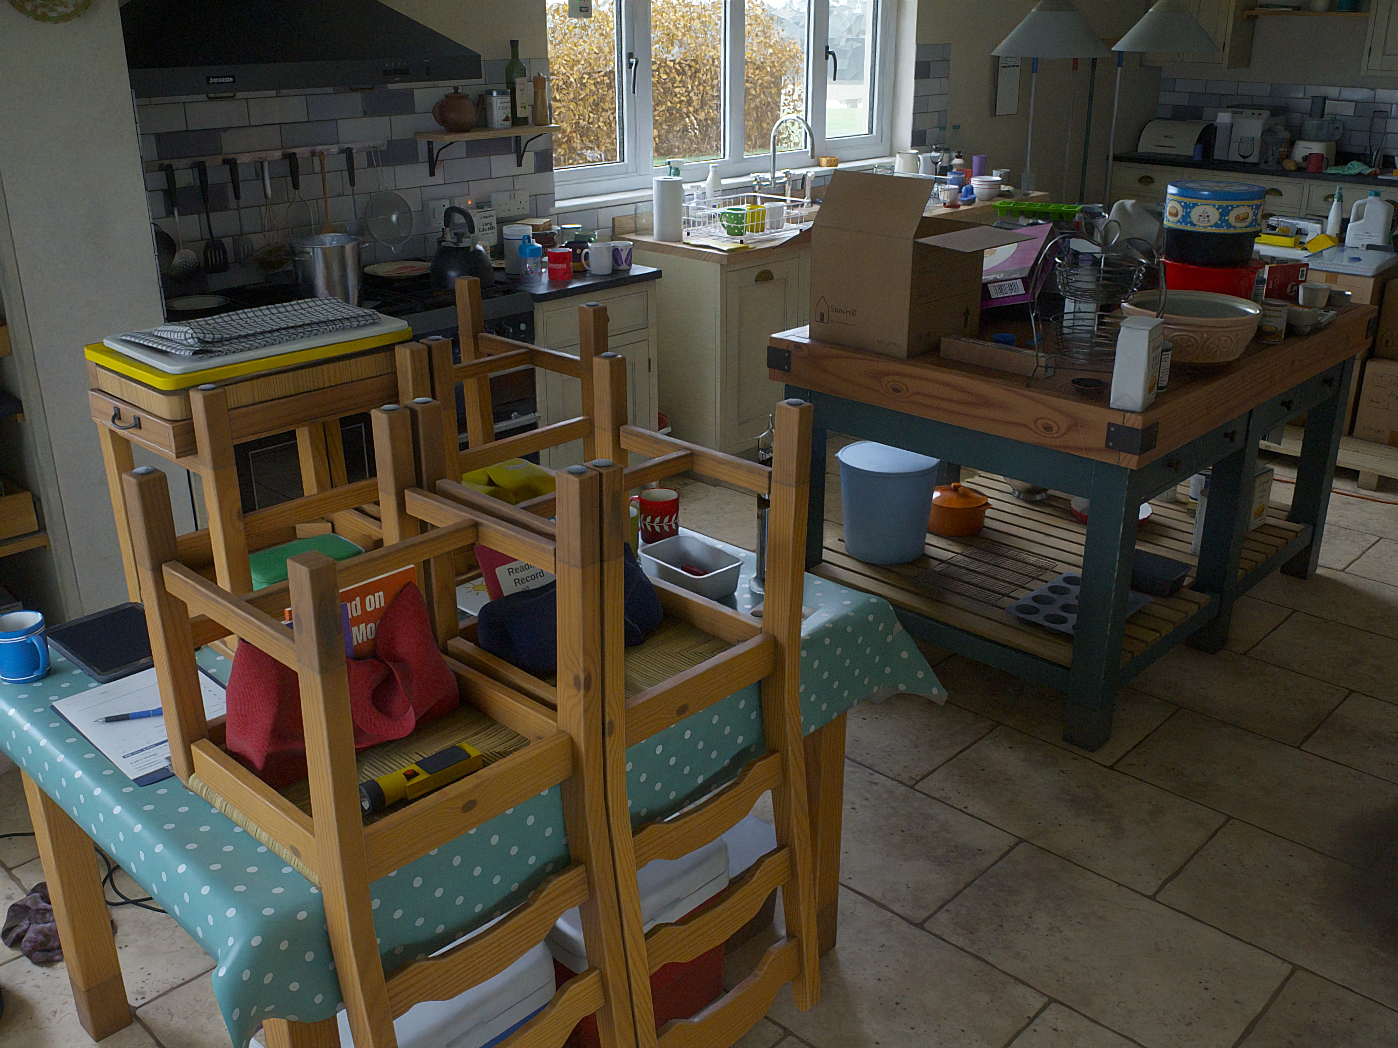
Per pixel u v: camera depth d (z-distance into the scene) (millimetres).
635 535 2477
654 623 2138
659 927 1943
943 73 6425
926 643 3847
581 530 1620
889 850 2907
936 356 3397
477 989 1984
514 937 1733
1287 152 7362
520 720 1834
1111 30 7530
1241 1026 2395
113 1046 2347
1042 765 3229
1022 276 3539
